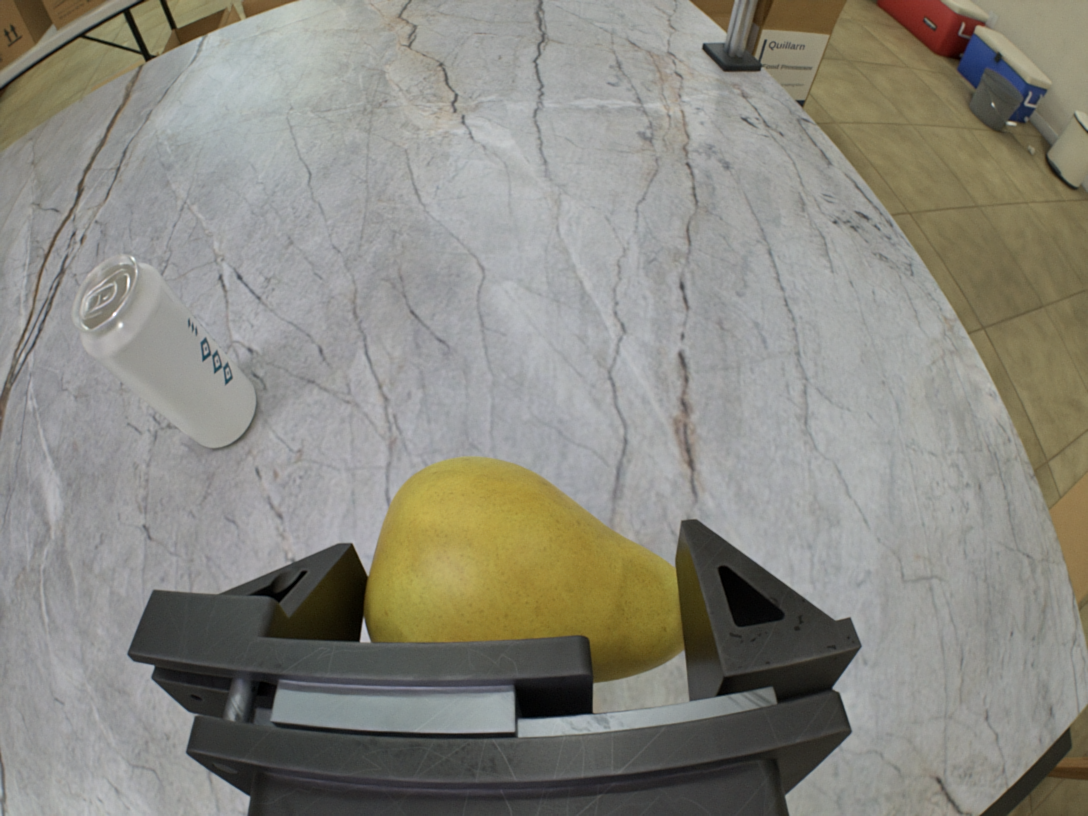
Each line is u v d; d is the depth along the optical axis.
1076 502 1.086
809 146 0.540
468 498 0.127
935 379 0.423
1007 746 0.288
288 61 0.616
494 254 0.466
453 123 0.540
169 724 0.308
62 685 0.308
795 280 0.460
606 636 0.132
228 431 0.379
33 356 0.434
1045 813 0.736
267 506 0.379
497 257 0.464
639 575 0.143
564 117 0.543
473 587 0.116
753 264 0.466
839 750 0.307
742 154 0.527
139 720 0.306
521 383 0.418
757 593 0.116
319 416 0.407
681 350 0.430
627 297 0.449
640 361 0.425
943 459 0.393
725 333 0.436
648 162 0.515
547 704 0.086
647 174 0.508
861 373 0.424
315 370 0.422
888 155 1.610
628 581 0.139
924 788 0.285
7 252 0.504
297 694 0.080
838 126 1.655
